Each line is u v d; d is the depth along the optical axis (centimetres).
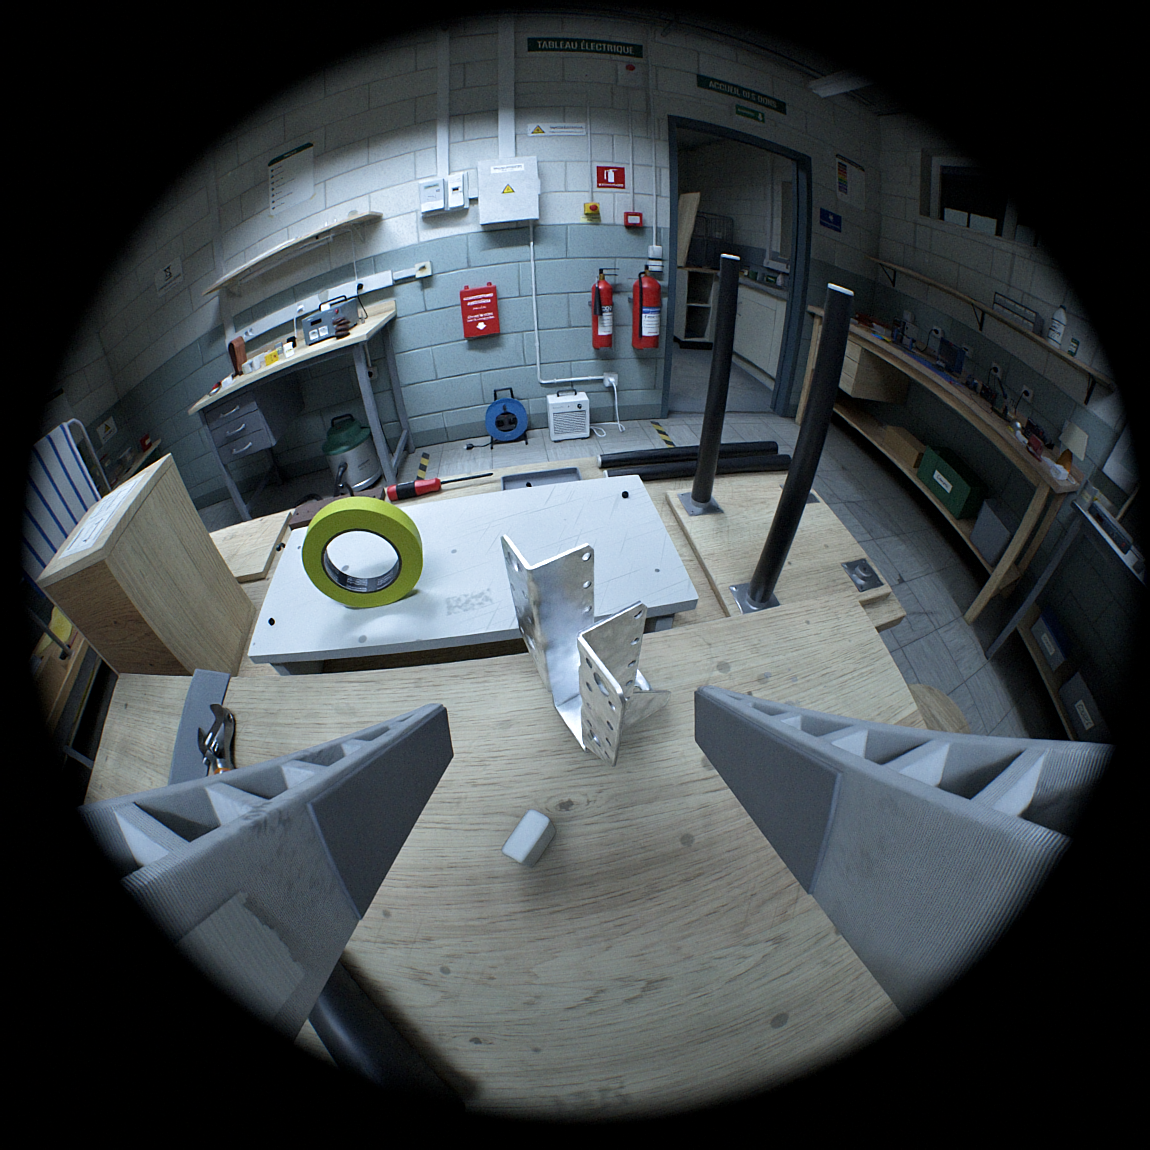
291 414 177.1
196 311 120.7
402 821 5.9
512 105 96.1
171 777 18.9
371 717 28.0
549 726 28.2
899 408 217.1
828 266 184.1
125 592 23.1
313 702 28.4
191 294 110.2
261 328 149.7
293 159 81.8
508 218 146.3
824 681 29.4
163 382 138.1
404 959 14.4
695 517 64.9
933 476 167.2
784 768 5.1
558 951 16.3
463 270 171.1
